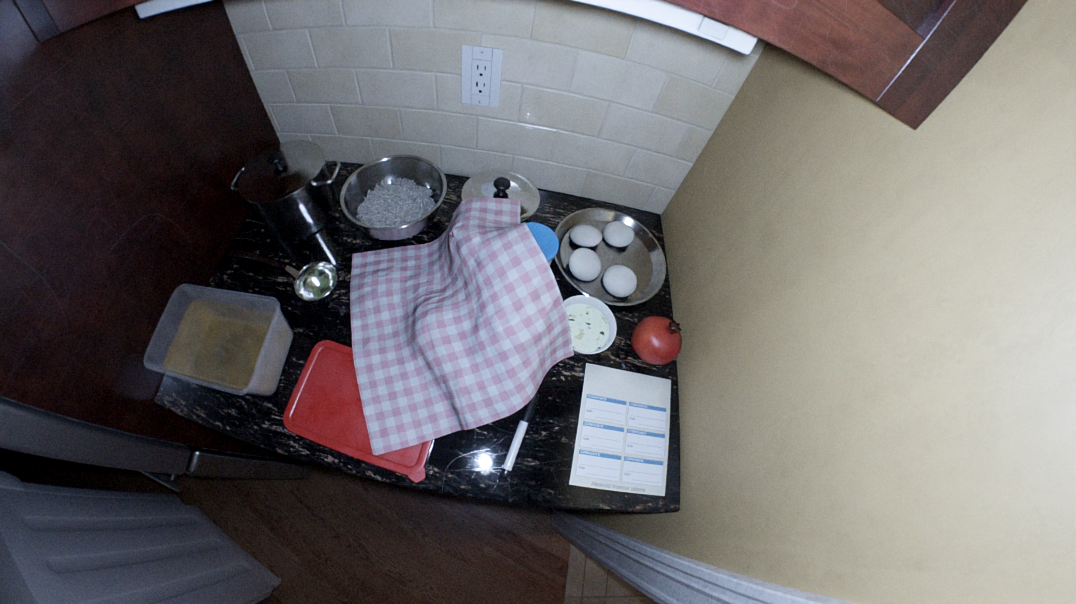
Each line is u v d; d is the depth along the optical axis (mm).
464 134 636
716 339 480
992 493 95
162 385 424
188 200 447
